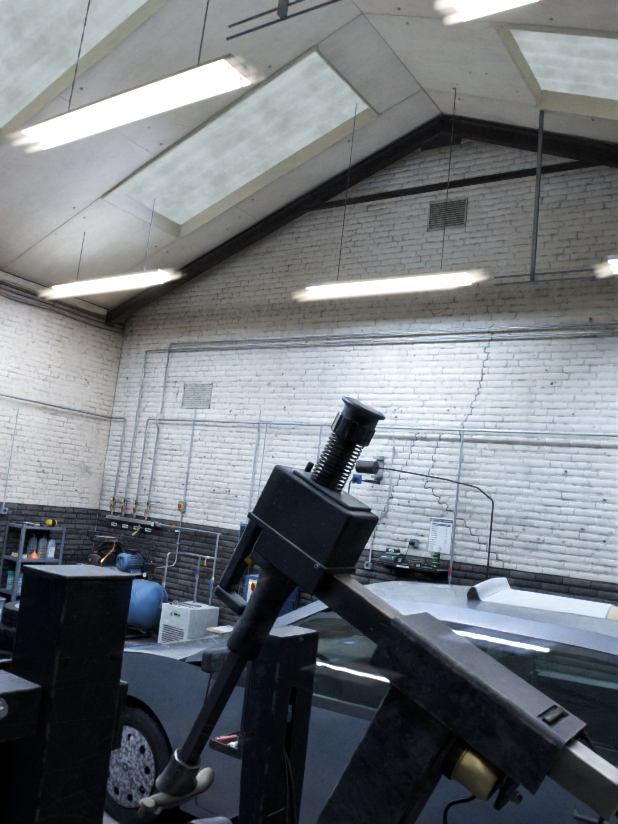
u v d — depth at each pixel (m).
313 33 5.523
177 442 8.299
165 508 8.233
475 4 2.622
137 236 7.590
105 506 8.805
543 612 3.059
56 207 6.872
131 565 7.745
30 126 4.014
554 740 1.033
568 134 5.955
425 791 1.171
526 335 6.126
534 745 1.046
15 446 7.883
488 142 6.428
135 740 3.688
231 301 8.200
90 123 3.846
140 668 3.751
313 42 5.608
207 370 8.229
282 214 7.613
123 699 1.058
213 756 3.374
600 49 4.810
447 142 6.629
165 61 5.493
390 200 7.224
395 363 6.878
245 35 5.412
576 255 6.067
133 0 5.067
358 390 7.056
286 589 1.408
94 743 0.982
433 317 6.731
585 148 5.878
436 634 1.225
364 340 7.038
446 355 6.593
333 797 1.225
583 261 6.025
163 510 8.241
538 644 2.844
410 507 6.541
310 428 7.296
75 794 0.955
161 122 6.103
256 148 6.870
